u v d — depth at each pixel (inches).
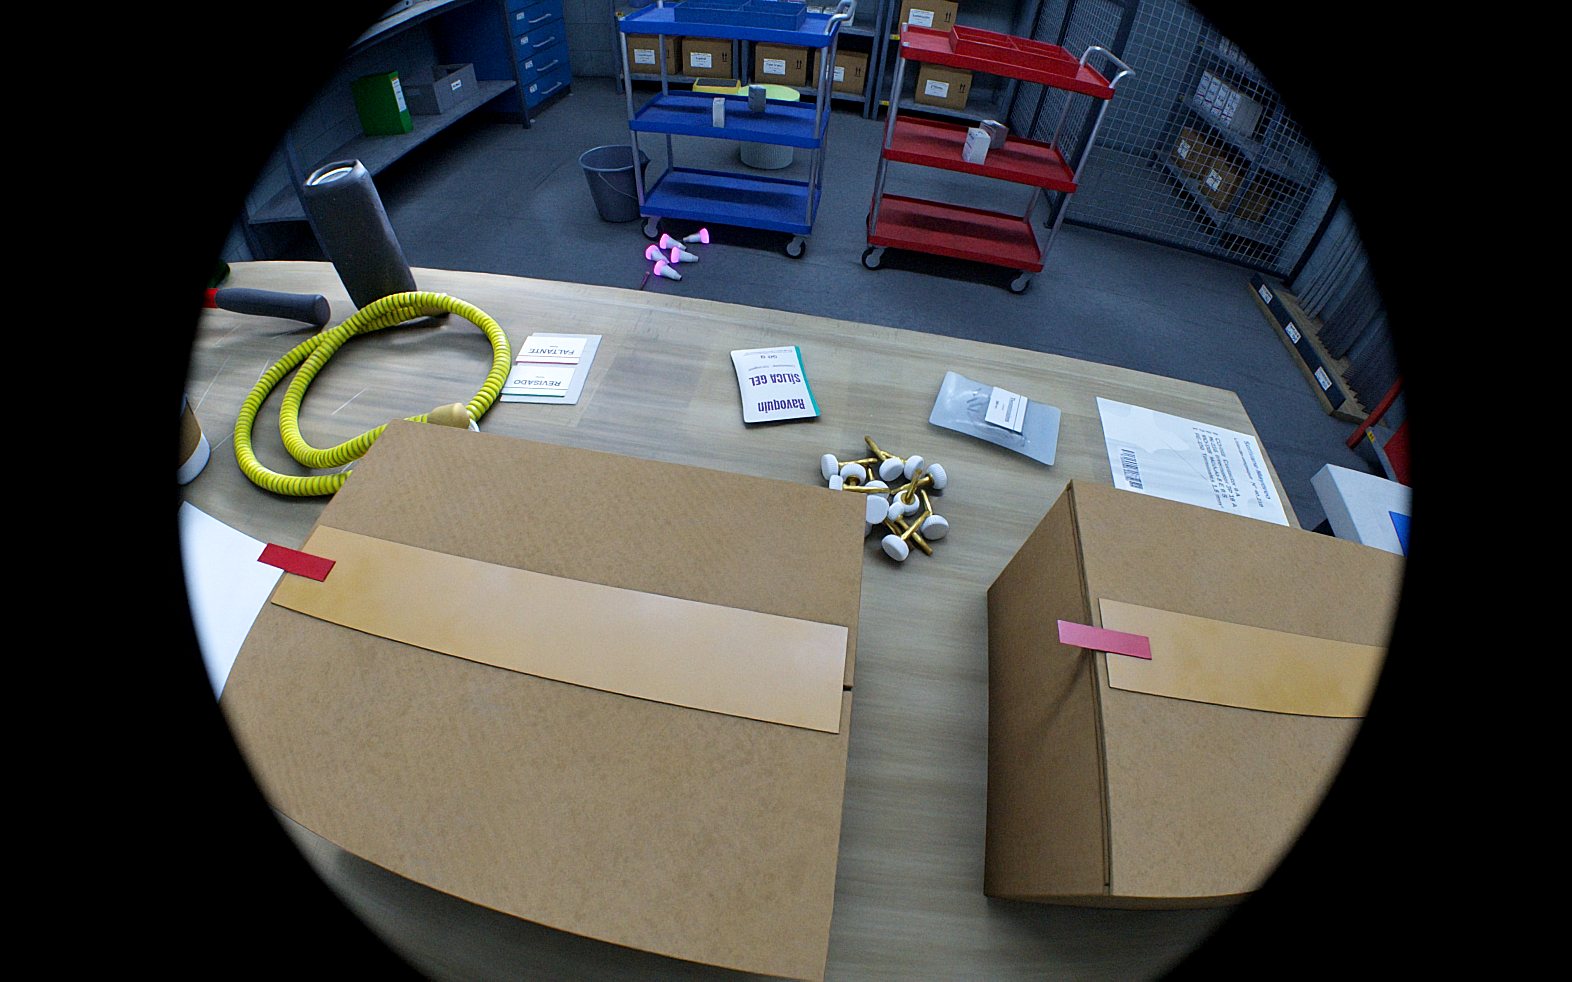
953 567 17.82
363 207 19.89
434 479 11.37
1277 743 8.95
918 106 138.92
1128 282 98.65
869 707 14.84
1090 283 96.68
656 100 85.62
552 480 11.60
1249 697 9.50
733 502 11.60
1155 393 24.43
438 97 99.71
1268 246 115.43
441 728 8.31
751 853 7.66
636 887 7.24
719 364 23.25
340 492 10.95
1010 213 112.24
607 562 10.49
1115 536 11.77
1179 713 9.32
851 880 12.19
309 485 17.03
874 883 12.17
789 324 25.37
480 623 9.47
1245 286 104.61
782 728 8.84
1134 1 74.84
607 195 91.44
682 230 96.55
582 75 157.42
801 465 20.07
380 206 20.89
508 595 9.85
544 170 110.61
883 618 16.52
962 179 121.60
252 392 19.48
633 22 66.21
